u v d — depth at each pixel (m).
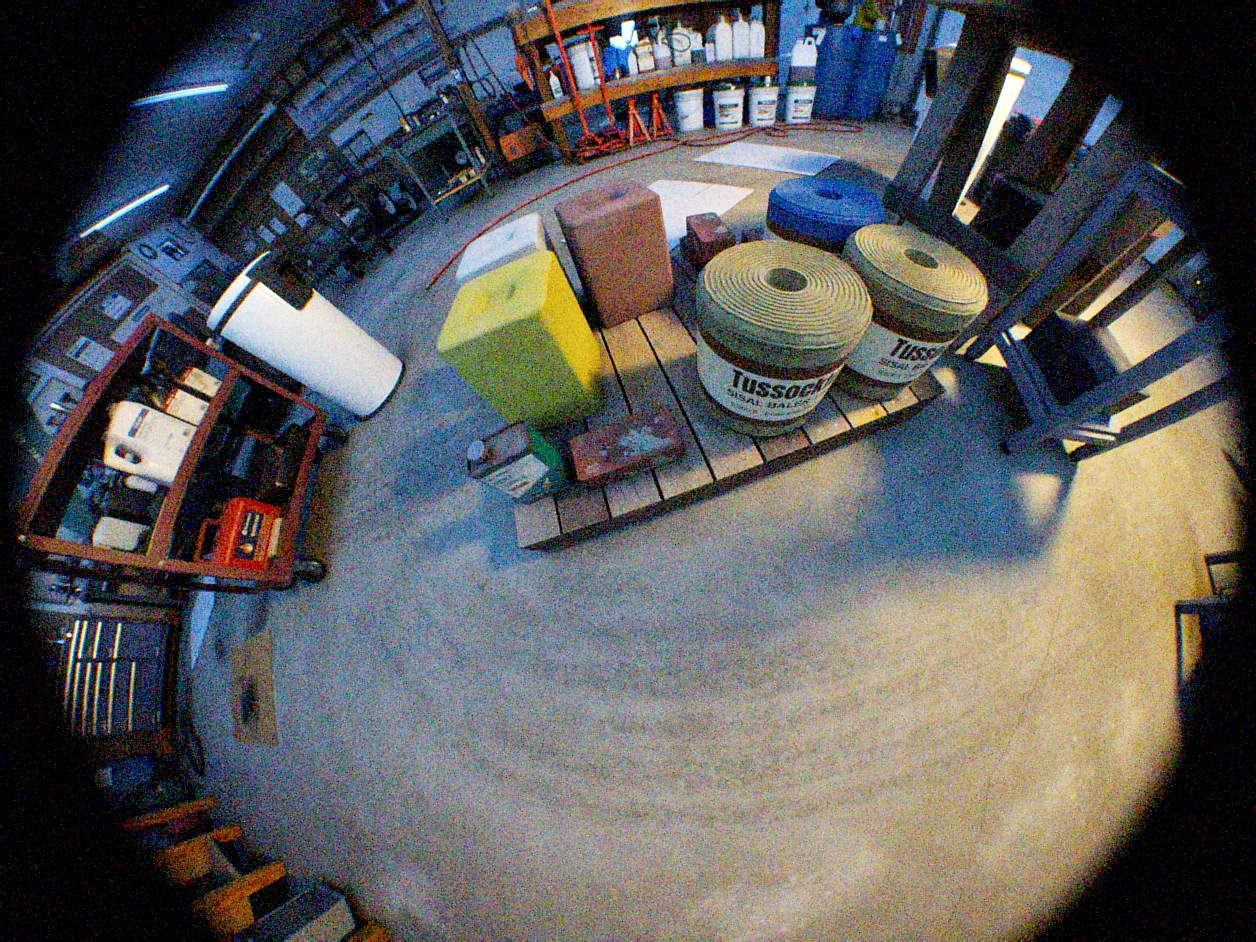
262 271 0.436
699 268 0.671
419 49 1.897
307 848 0.370
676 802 0.374
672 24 2.168
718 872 0.298
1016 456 0.425
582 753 0.442
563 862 0.347
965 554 0.404
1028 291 0.313
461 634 0.584
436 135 1.418
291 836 0.388
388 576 0.693
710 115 1.775
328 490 0.931
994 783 0.220
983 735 0.269
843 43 0.972
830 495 0.524
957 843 0.196
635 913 0.279
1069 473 0.361
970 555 0.400
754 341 0.288
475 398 0.861
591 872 0.332
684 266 0.706
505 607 0.588
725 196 1.066
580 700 0.485
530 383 0.450
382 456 0.893
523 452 0.375
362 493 0.853
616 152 1.843
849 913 0.197
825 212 0.344
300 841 0.381
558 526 0.503
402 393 1.008
